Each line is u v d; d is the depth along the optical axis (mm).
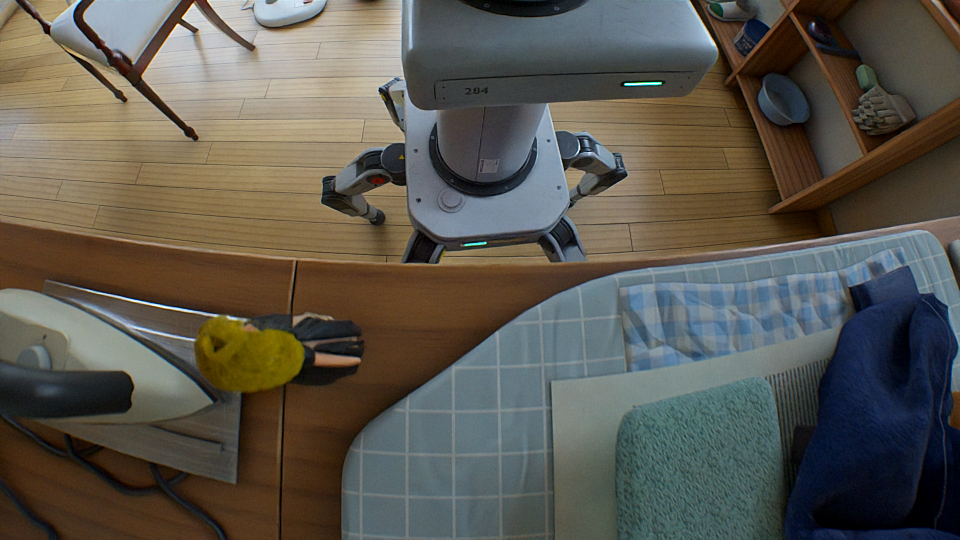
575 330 243
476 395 221
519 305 280
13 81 1268
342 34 1406
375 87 1289
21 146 1100
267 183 1102
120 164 1097
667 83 331
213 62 1329
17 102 1208
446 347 263
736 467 159
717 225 1093
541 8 308
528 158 694
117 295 255
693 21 318
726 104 1332
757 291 254
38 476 168
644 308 249
